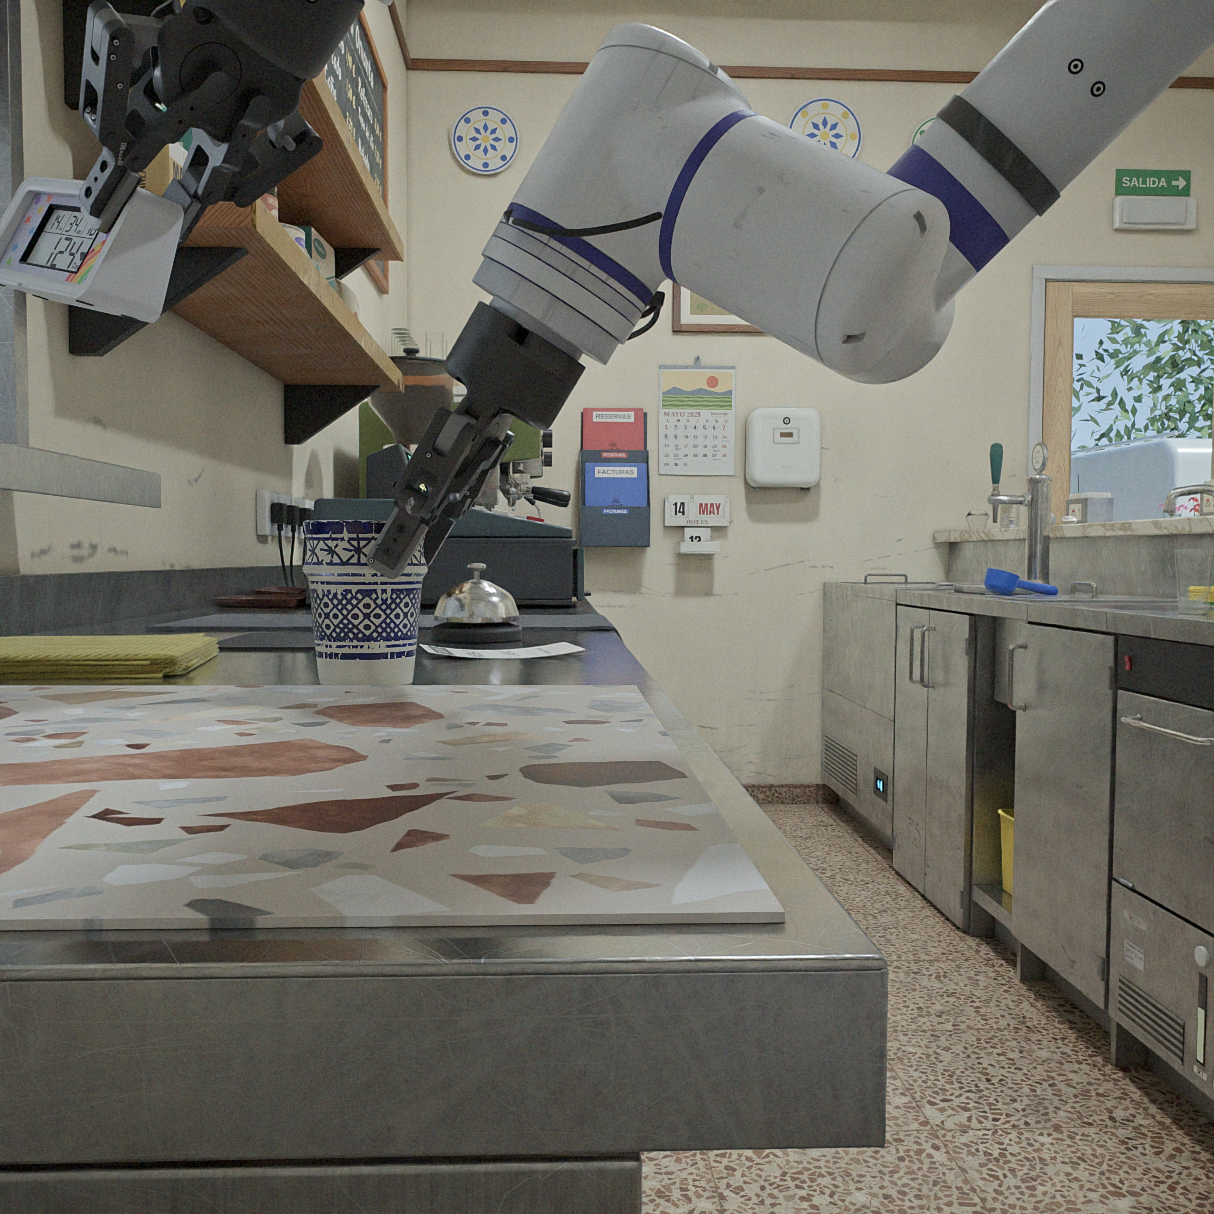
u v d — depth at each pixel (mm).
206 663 832
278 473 2269
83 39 1264
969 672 2878
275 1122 223
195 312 1629
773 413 4256
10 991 219
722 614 4412
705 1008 226
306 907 249
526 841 308
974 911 2897
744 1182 1760
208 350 1804
